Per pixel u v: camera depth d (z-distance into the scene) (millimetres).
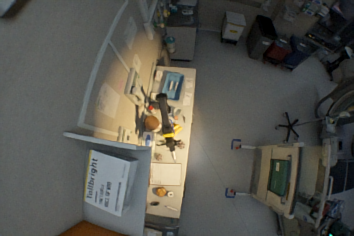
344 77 1247
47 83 307
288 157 1189
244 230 1879
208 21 2398
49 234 276
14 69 186
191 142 2234
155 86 1475
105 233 433
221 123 2257
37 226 238
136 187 500
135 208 484
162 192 1237
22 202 210
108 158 426
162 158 1334
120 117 867
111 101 726
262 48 2062
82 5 340
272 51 2048
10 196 176
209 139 2224
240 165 2111
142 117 1329
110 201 400
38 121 292
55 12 247
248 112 2259
